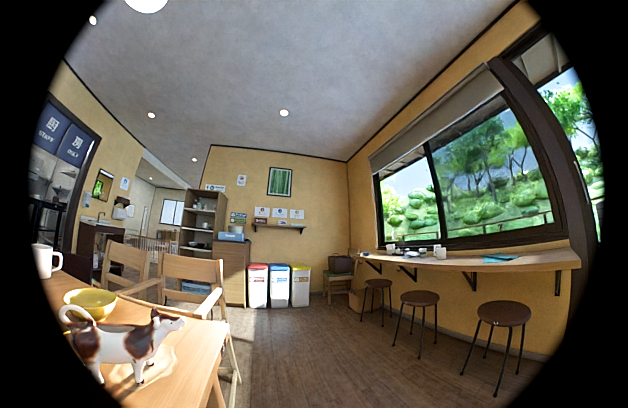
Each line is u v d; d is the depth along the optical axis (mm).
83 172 818
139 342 74
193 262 588
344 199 2906
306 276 1912
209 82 1255
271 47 1008
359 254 1760
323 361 761
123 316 139
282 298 1745
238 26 768
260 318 1369
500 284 551
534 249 394
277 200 2532
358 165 2696
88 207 904
